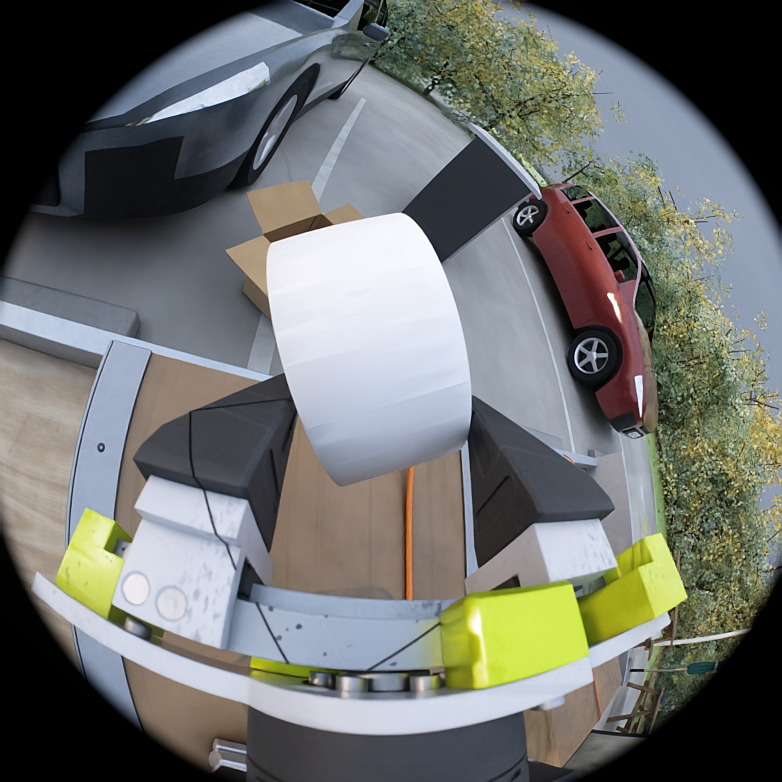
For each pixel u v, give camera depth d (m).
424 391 0.080
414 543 0.256
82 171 0.254
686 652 3.460
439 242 1.746
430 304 0.074
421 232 0.079
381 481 0.258
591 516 0.059
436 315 0.075
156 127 0.293
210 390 0.192
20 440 0.170
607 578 0.063
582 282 2.854
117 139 0.251
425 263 0.075
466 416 0.089
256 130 0.629
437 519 0.282
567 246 3.051
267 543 0.062
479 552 0.076
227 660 0.127
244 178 0.918
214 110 0.370
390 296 0.073
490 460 0.083
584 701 0.462
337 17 0.546
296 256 0.076
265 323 0.987
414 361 0.076
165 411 0.166
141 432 0.151
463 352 0.078
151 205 0.490
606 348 2.574
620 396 2.384
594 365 2.681
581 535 0.055
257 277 0.688
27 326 0.172
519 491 0.064
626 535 0.966
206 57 0.254
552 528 0.056
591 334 2.726
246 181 0.956
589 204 3.238
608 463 1.140
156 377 0.167
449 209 1.551
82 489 0.109
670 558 0.051
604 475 1.142
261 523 0.056
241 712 0.110
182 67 0.230
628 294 2.432
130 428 0.146
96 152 0.240
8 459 0.146
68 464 0.226
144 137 0.293
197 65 0.250
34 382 0.204
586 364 2.826
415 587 0.239
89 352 0.248
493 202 1.417
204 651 0.121
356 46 0.934
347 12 0.549
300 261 0.075
